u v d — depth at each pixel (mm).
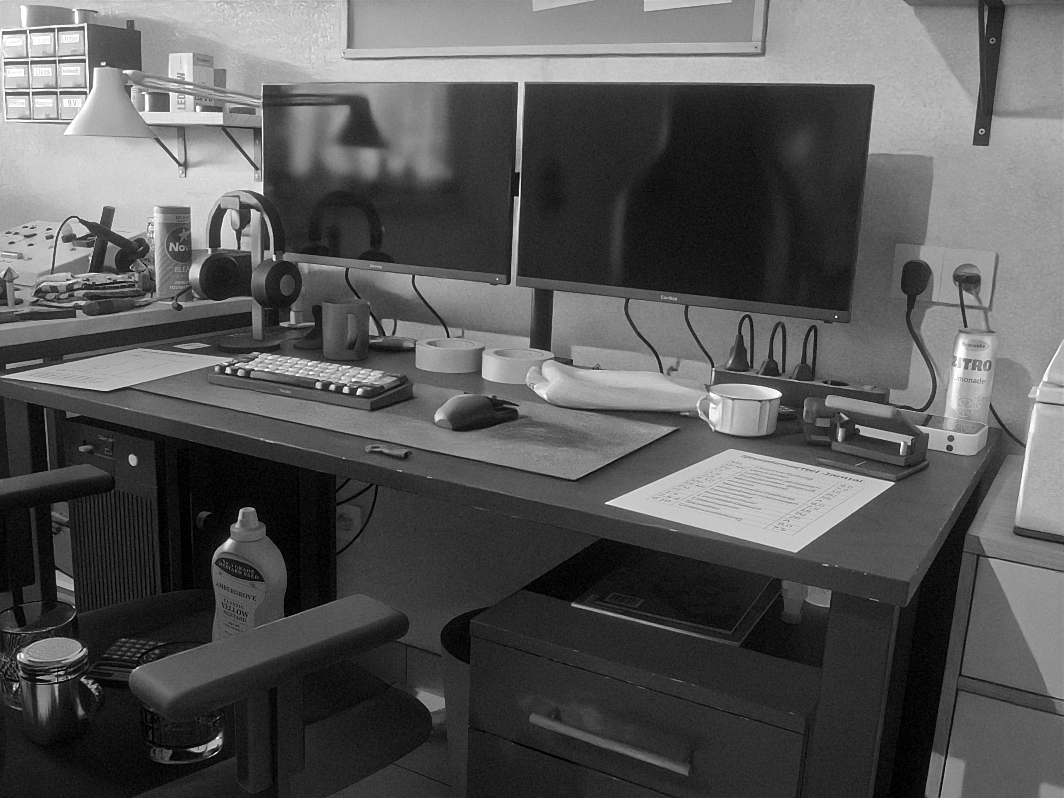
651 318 1785
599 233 1615
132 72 1671
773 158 1460
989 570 1163
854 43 1540
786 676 1116
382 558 2186
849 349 1627
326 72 2035
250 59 2126
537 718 1156
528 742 1214
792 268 1475
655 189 1556
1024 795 1186
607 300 1820
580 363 1869
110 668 1207
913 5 1481
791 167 1450
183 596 1405
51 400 1474
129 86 2266
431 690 2172
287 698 911
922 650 1556
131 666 1211
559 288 1668
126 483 1548
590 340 1851
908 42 1503
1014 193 1469
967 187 1499
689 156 1521
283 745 918
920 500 1147
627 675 1128
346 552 2234
